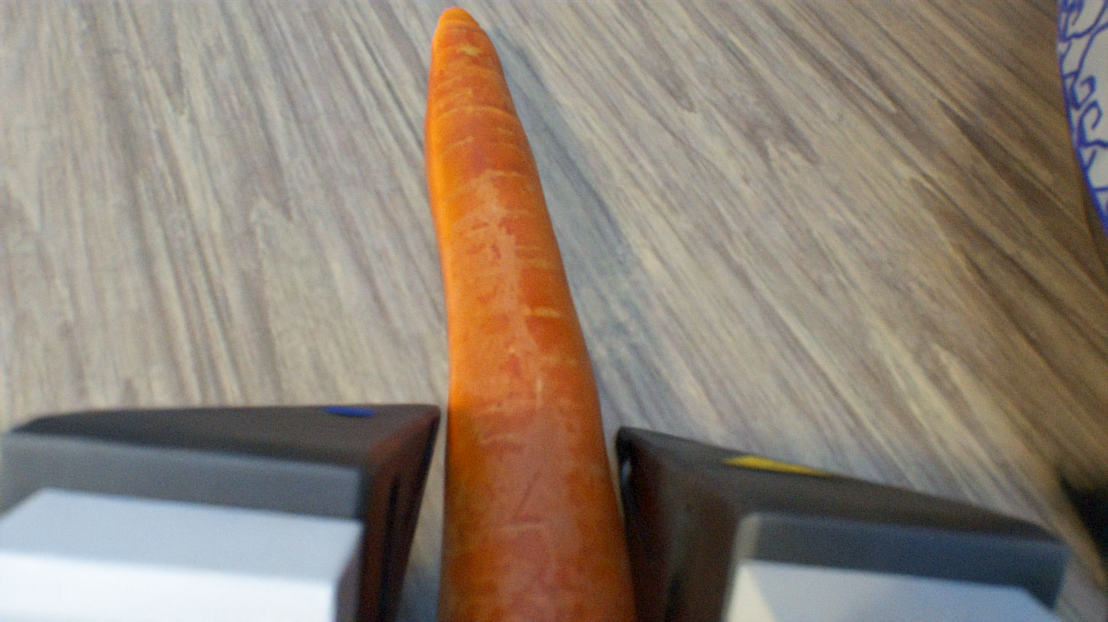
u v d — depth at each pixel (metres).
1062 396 0.124
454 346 0.110
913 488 0.116
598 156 0.151
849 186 0.147
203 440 0.052
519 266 0.112
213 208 0.145
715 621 0.057
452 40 0.148
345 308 0.133
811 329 0.131
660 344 0.129
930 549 0.054
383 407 0.095
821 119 0.157
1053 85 0.162
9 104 0.159
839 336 0.130
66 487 0.050
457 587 0.088
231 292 0.135
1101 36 0.103
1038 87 0.162
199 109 0.158
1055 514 0.114
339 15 0.174
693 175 0.149
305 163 0.150
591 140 0.154
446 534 0.094
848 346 0.129
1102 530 0.113
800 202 0.145
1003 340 0.129
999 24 0.172
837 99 0.160
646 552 0.084
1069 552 0.055
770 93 0.161
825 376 0.126
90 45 0.169
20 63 0.166
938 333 0.130
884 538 0.054
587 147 0.153
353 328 0.131
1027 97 0.160
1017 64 0.165
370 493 0.052
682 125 0.156
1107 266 0.104
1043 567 0.055
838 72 0.164
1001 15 0.174
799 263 0.138
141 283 0.136
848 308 0.133
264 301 0.134
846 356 0.128
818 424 0.121
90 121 0.156
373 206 0.145
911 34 0.171
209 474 0.050
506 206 0.119
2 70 0.165
